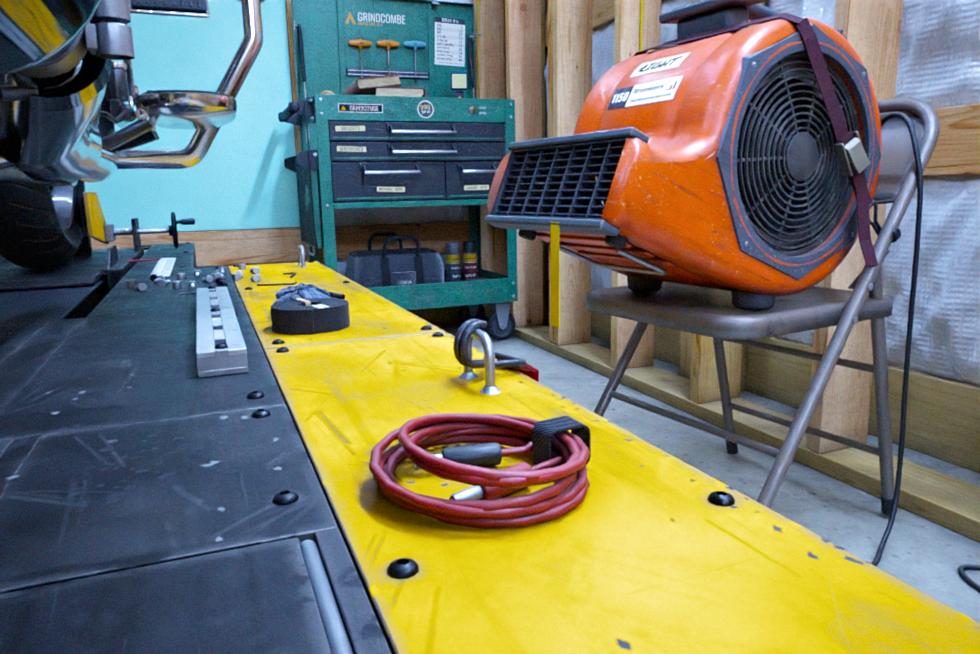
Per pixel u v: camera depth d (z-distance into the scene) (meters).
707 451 1.667
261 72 2.867
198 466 0.403
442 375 0.590
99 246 2.747
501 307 2.904
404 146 2.621
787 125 1.114
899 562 1.163
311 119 2.519
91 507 0.352
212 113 0.948
